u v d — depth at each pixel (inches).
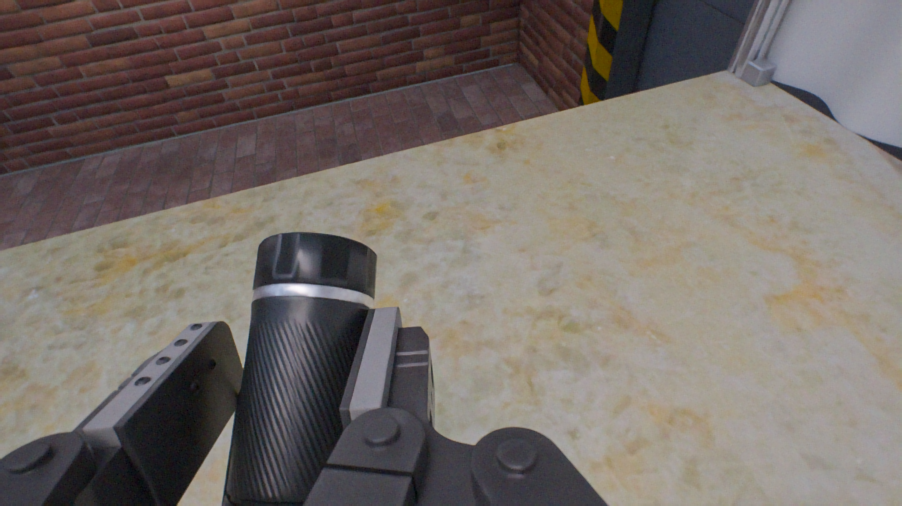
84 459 2.56
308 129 92.26
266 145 89.82
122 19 77.96
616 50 68.60
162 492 3.07
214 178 84.20
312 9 83.90
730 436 13.61
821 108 45.44
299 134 91.29
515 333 16.71
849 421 13.55
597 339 16.21
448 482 2.36
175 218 23.22
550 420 14.47
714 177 21.16
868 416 13.59
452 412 14.97
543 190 21.77
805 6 23.11
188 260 21.06
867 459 12.84
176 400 3.31
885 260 17.18
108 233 22.97
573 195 21.33
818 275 17.04
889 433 13.22
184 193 81.98
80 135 90.42
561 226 20.07
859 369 14.55
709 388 14.63
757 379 14.67
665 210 20.07
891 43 19.93
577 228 19.90
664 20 64.38
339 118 93.87
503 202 21.50
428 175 23.44
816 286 16.73
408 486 2.13
